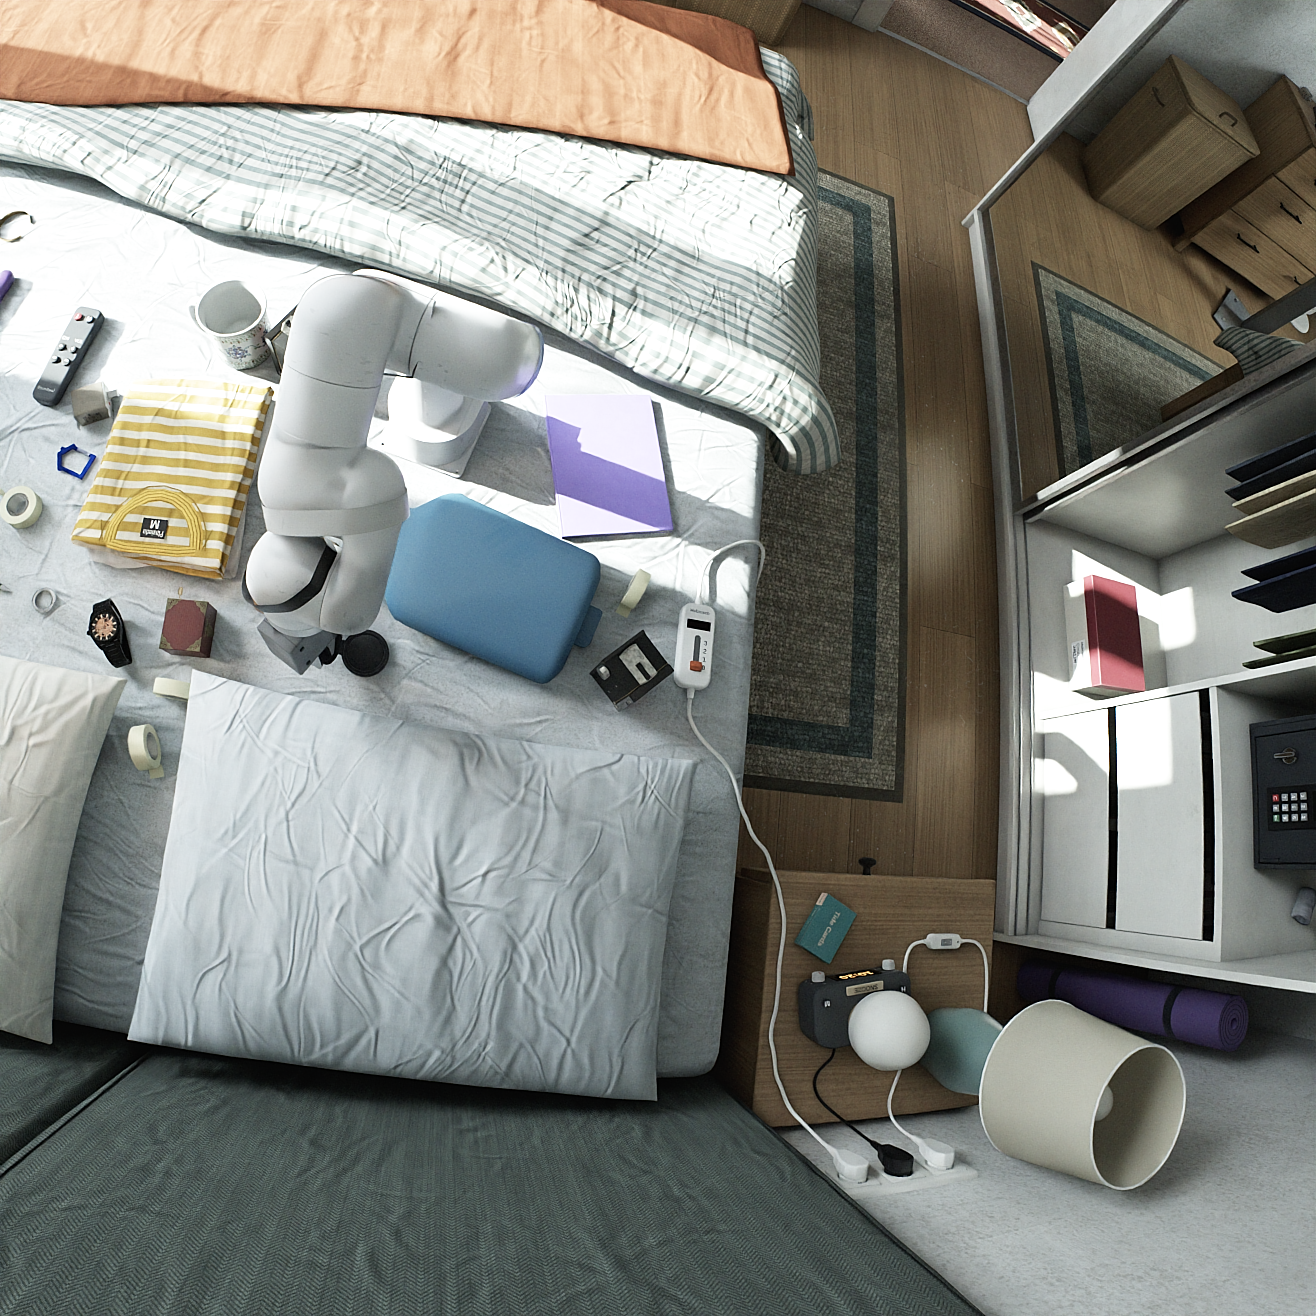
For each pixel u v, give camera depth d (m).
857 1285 0.495
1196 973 1.161
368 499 0.551
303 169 0.916
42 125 0.782
